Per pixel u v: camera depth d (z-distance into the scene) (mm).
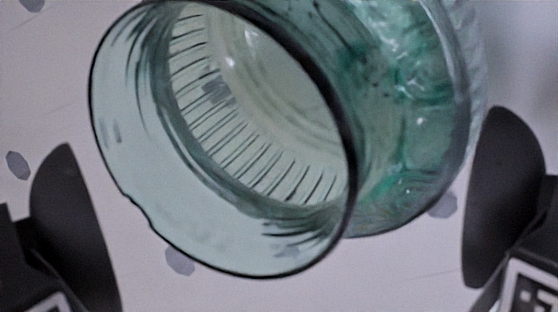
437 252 288
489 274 205
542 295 181
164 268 353
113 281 204
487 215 197
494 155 198
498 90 253
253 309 340
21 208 380
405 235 291
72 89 334
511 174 198
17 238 200
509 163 198
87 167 349
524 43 243
